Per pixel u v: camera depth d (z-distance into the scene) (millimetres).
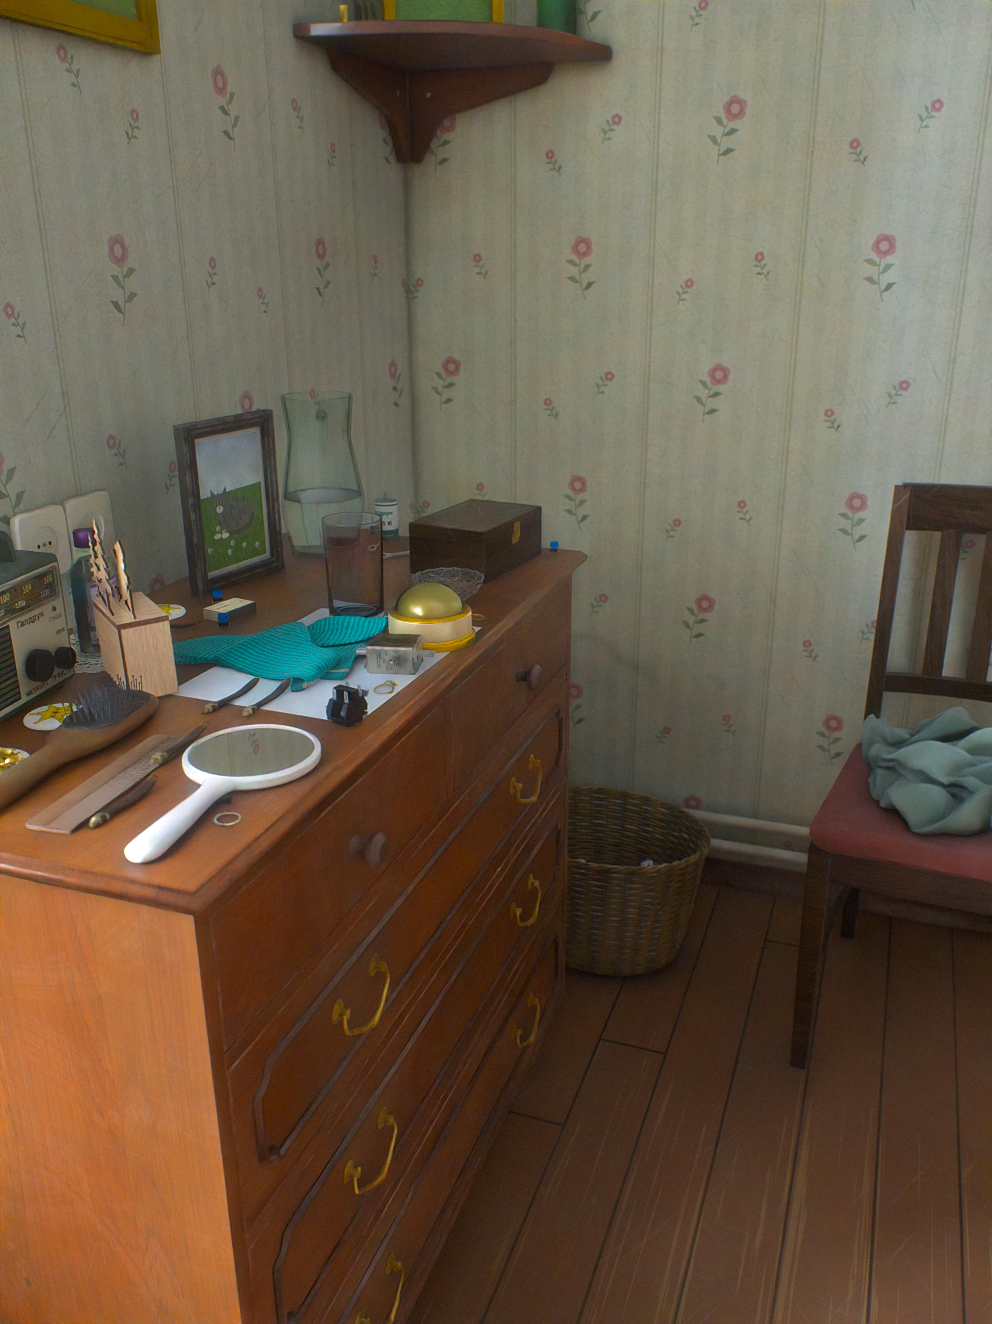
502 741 1393
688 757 2335
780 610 2166
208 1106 842
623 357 2107
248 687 1092
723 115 1914
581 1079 1836
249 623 1301
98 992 842
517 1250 1523
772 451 2072
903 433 1985
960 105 1794
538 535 1564
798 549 2115
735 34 1868
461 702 1239
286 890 906
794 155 1898
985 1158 1672
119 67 1368
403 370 2224
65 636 1098
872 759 1832
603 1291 1463
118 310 1416
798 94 1866
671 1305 1443
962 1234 1543
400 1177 1228
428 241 2160
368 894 1060
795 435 2048
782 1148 1693
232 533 1438
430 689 1114
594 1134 1722
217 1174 865
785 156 1903
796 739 2242
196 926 787
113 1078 869
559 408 2182
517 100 2019
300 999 951
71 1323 1002
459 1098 1393
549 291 2113
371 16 1907
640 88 1944
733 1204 1594
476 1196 1610
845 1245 1528
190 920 784
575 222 2056
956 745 1834
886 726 1884
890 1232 1547
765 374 2031
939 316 1904
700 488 2140
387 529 1650
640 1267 1497
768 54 1861
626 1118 1753
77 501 1372
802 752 2247
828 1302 1445
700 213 1978
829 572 2110
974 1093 1800
